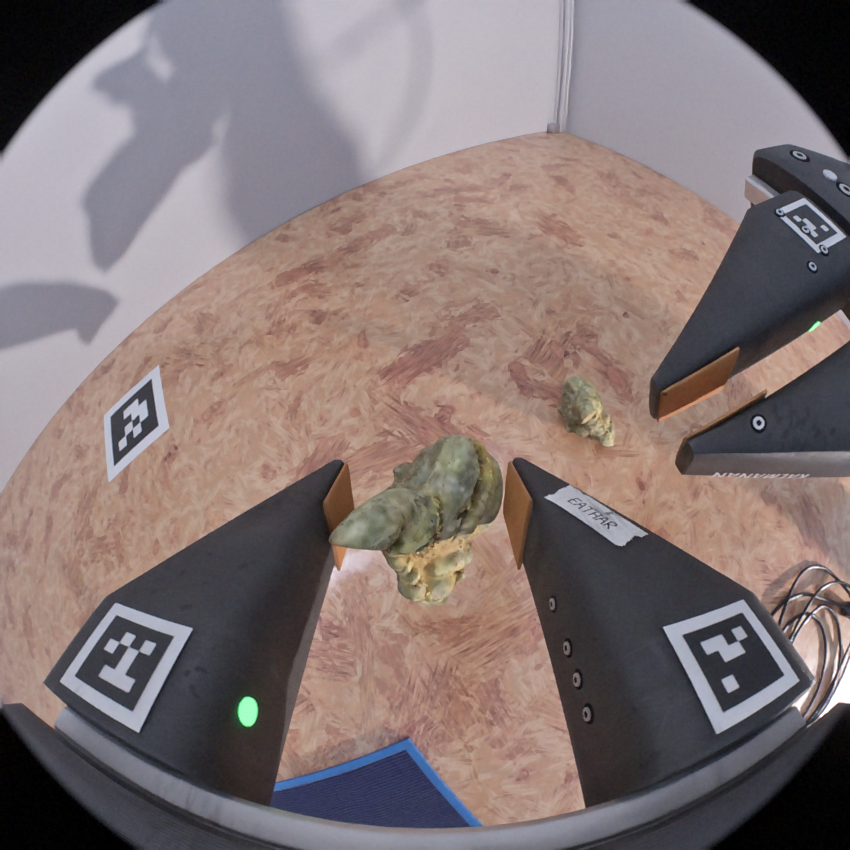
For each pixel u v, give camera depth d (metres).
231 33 0.147
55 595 0.200
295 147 0.313
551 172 0.394
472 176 0.396
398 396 0.251
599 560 0.052
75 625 0.187
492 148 0.446
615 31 0.230
